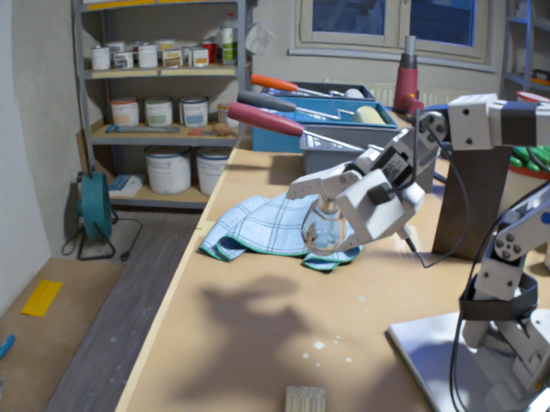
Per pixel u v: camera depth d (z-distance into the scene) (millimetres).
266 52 2306
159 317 405
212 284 458
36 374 1246
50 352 1353
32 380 1218
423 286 453
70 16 1919
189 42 2310
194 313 412
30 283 1723
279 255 513
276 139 865
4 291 1544
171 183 2332
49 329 1464
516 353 286
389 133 800
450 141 286
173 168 2294
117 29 2297
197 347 369
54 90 1879
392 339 374
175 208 2461
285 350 367
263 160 830
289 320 405
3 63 1437
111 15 2261
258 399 316
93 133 2243
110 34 2281
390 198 252
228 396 318
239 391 323
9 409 1079
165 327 392
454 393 300
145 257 1971
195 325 396
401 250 525
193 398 315
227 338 381
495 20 2077
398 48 2305
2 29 1379
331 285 458
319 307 423
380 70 2292
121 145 2615
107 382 1262
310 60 2305
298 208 595
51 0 1707
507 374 285
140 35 2307
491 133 256
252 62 2288
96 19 2218
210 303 428
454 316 390
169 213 2400
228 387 327
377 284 459
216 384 329
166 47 2156
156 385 325
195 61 1991
